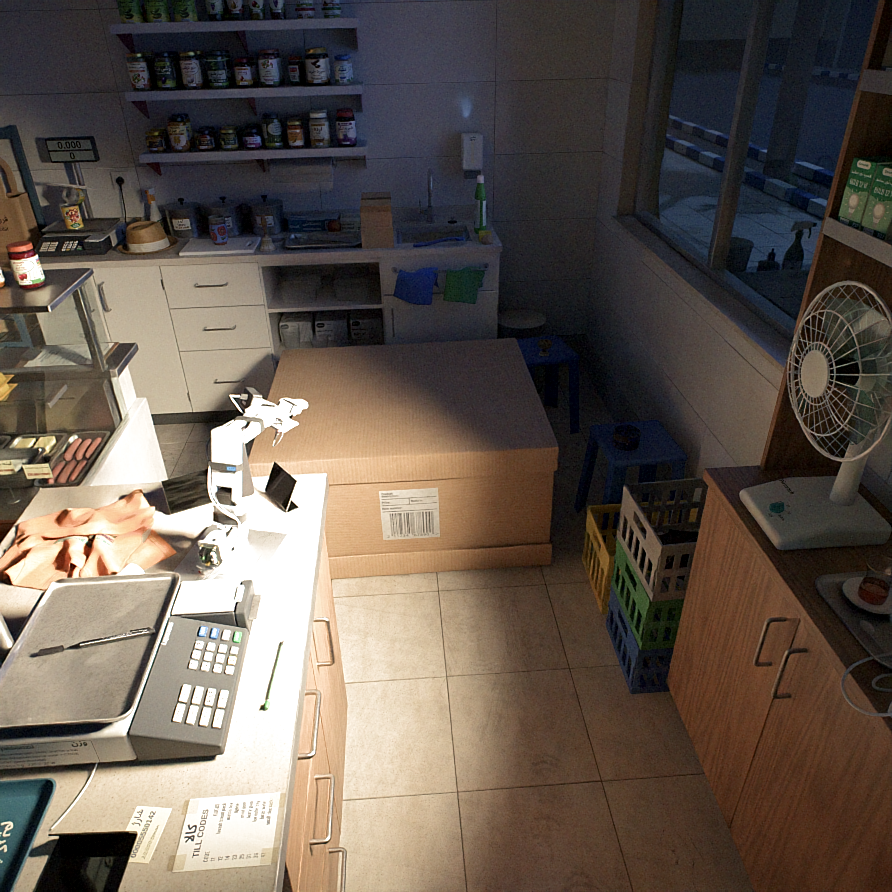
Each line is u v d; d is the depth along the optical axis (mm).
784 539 1467
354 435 2567
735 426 2342
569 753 2054
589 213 3823
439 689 2259
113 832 922
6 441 2278
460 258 3369
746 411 2262
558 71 3456
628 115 3257
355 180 3656
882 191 1278
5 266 3345
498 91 3485
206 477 1590
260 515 1557
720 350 2427
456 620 2515
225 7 3139
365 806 1930
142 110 3346
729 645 1698
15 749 1003
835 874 1306
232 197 3660
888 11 1237
